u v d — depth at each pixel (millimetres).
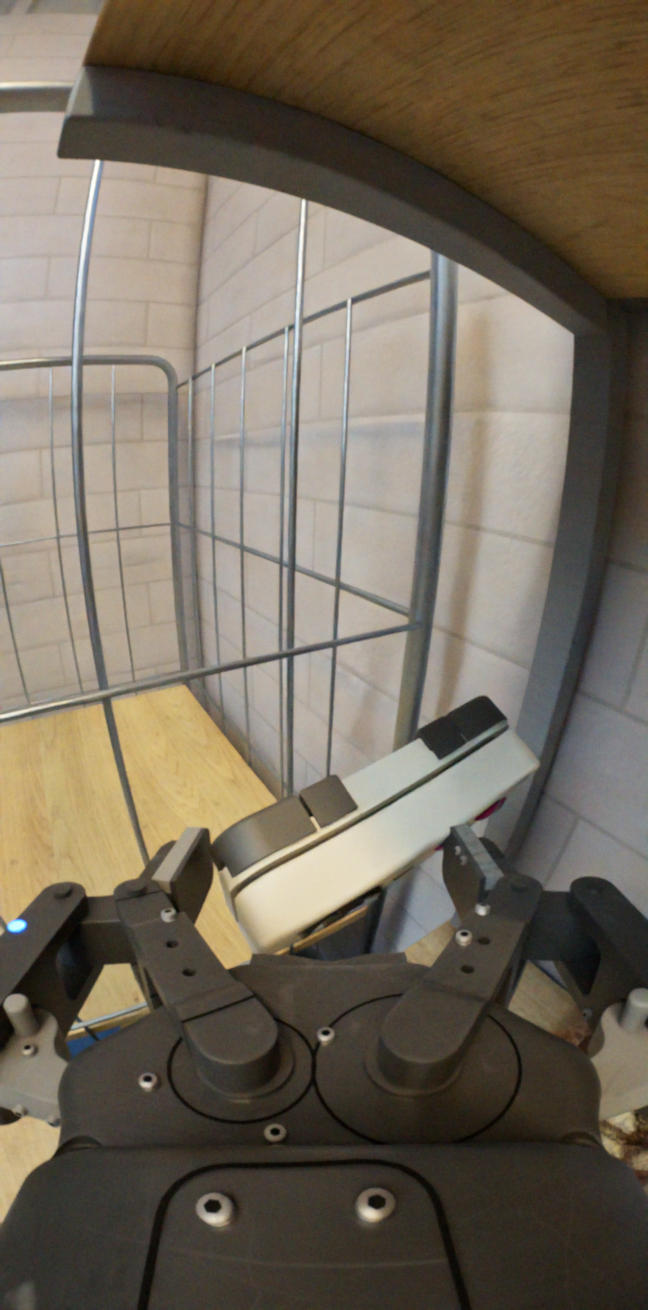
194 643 1148
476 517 391
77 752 802
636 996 52
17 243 548
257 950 137
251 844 122
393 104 75
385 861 125
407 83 63
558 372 283
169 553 1026
